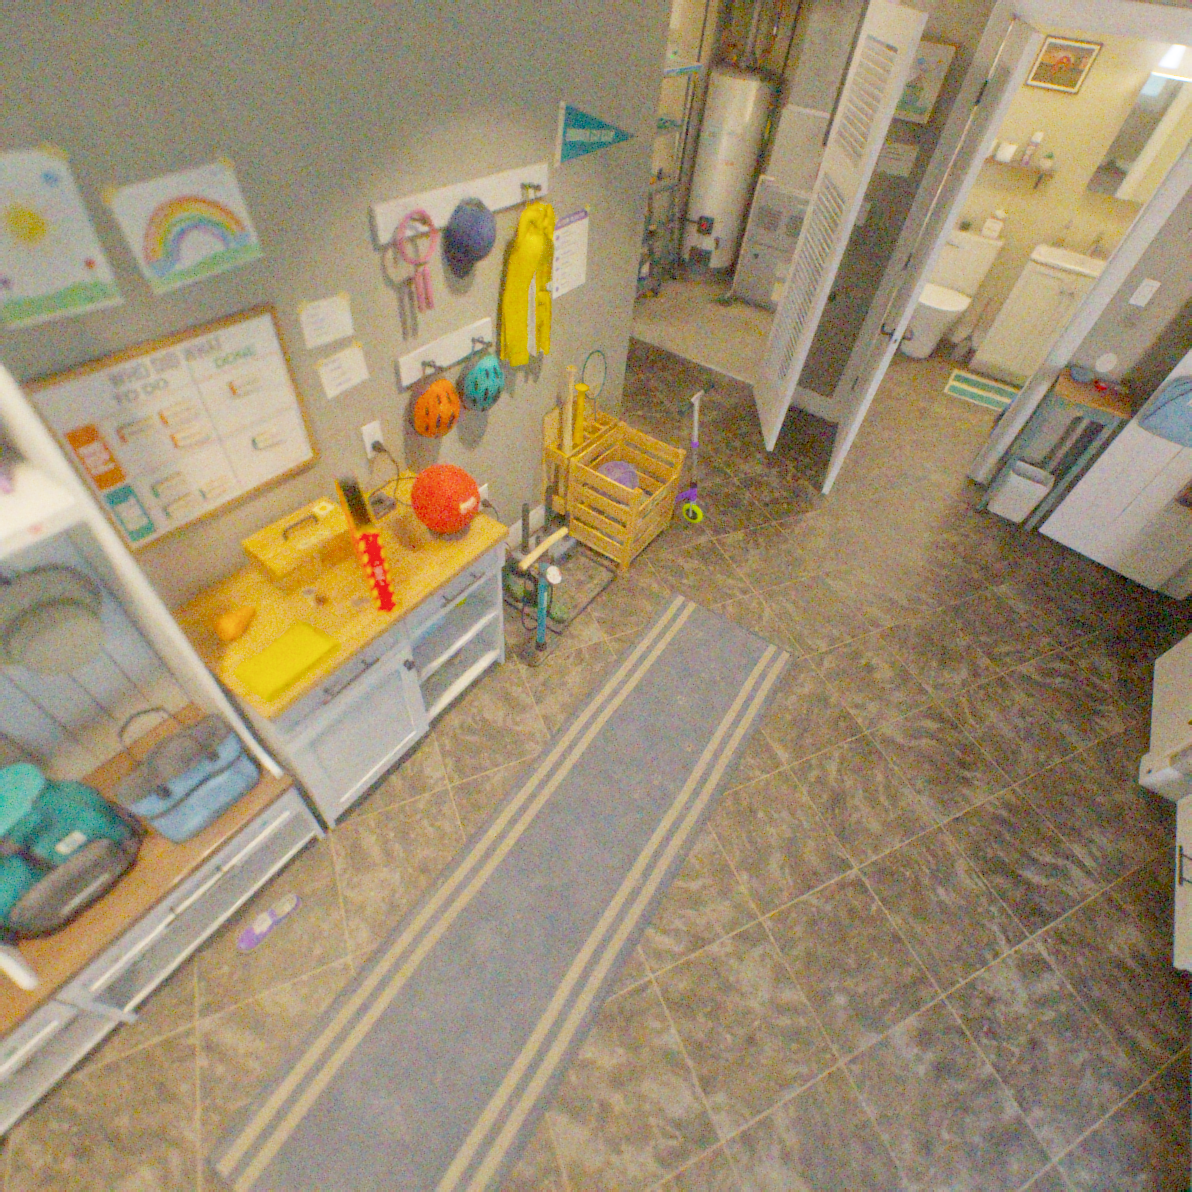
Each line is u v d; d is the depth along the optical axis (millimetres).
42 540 1300
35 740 1518
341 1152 1551
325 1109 1603
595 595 2882
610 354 2970
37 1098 1525
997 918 2078
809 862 2150
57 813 1316
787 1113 1683
